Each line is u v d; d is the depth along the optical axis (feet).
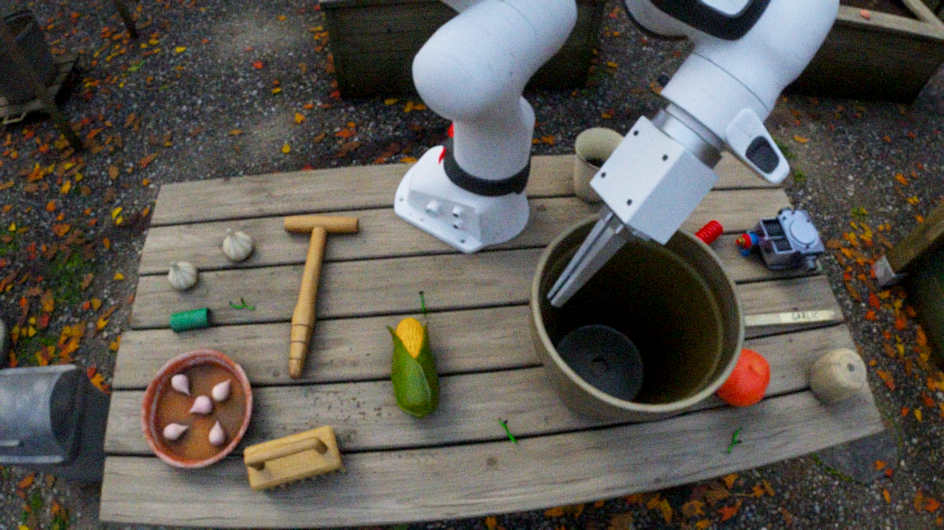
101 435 3.736
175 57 7.773
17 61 5.064
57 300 5.236
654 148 1.437
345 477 2.090
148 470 2.013
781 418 2.305
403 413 2.261
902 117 8.062
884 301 5.871
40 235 5.749
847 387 2.168
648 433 2.258
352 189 2.923
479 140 2.188
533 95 7.472
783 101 7.892
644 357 2.406
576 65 7.216
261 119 6.974
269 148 6.675
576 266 1.674
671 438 2.247
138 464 2.022
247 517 1.958
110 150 6.549
